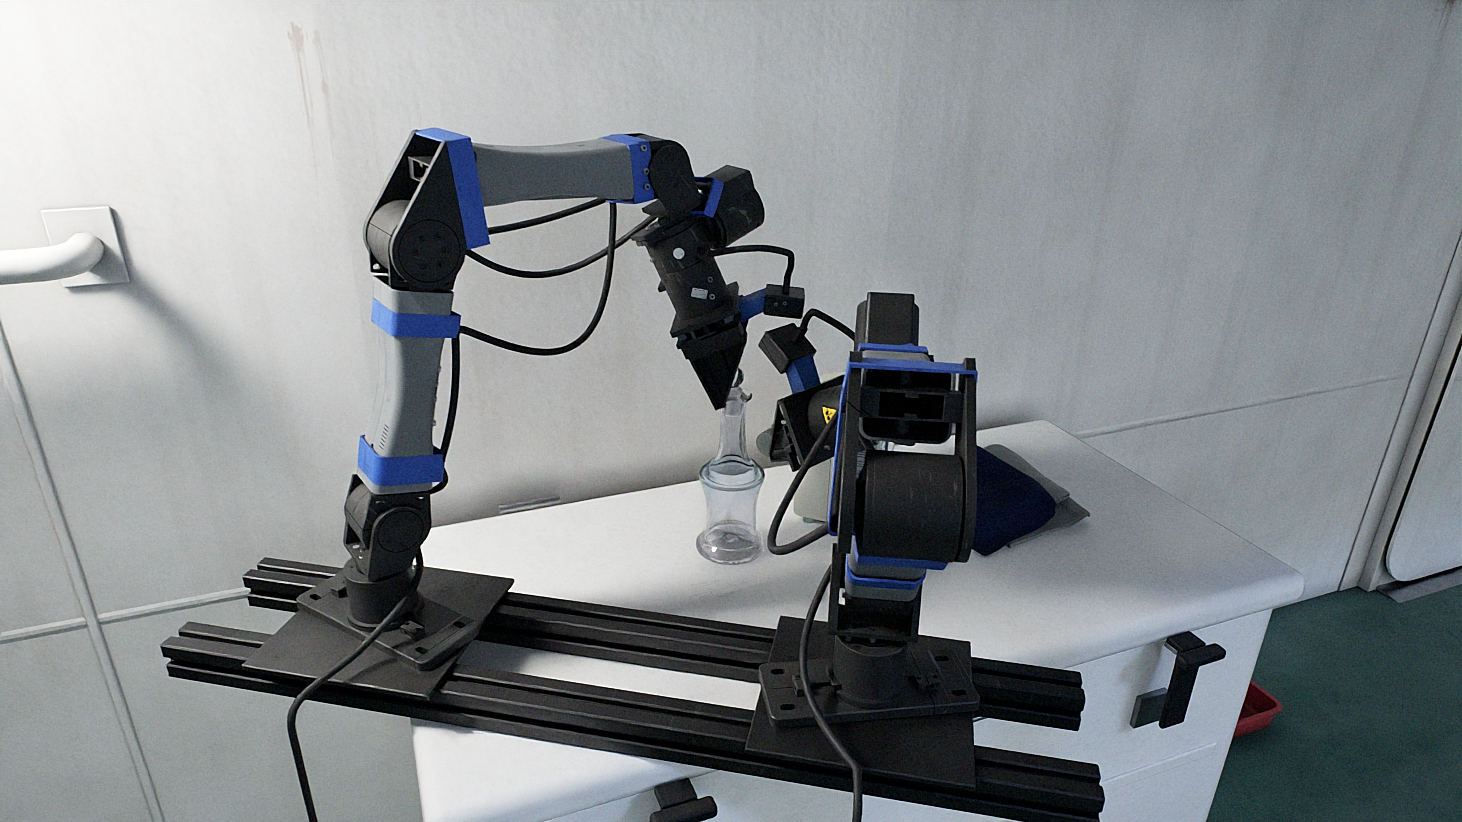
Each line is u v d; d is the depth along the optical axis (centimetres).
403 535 88.0
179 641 91.6
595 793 82.6
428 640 89.8
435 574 101.5
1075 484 131.8
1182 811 125.2
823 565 112.5
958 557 55.4
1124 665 106.8
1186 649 103.2
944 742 80.0
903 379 63.5
